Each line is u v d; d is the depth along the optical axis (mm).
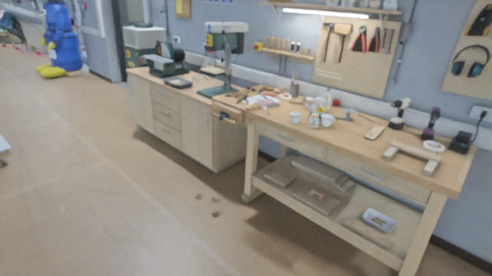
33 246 2011
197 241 2123
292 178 2357
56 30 5437
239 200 2569
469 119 1842
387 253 1742
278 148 3069
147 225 2244
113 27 5314
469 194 1962
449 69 1827
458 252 2109
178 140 3153
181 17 3585
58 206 2382
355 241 1899
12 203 2397
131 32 3561
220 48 2604
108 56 5418
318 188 2304
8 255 1957
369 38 2113
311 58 2436
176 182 2772
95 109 4369
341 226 1927
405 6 1910
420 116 1983
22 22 8179
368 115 2200
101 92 5113
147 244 2074
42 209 2341
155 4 3891
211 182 2797
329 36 2320
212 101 2416
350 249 2128
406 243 1813
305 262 2002
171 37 3851
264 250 2078
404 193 1574
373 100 2195
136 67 3716
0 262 1918
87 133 3626
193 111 2794
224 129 2786
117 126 3860
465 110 1843
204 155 2880
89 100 4712
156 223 2268
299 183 2352
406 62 2003
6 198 2453
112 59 5491
